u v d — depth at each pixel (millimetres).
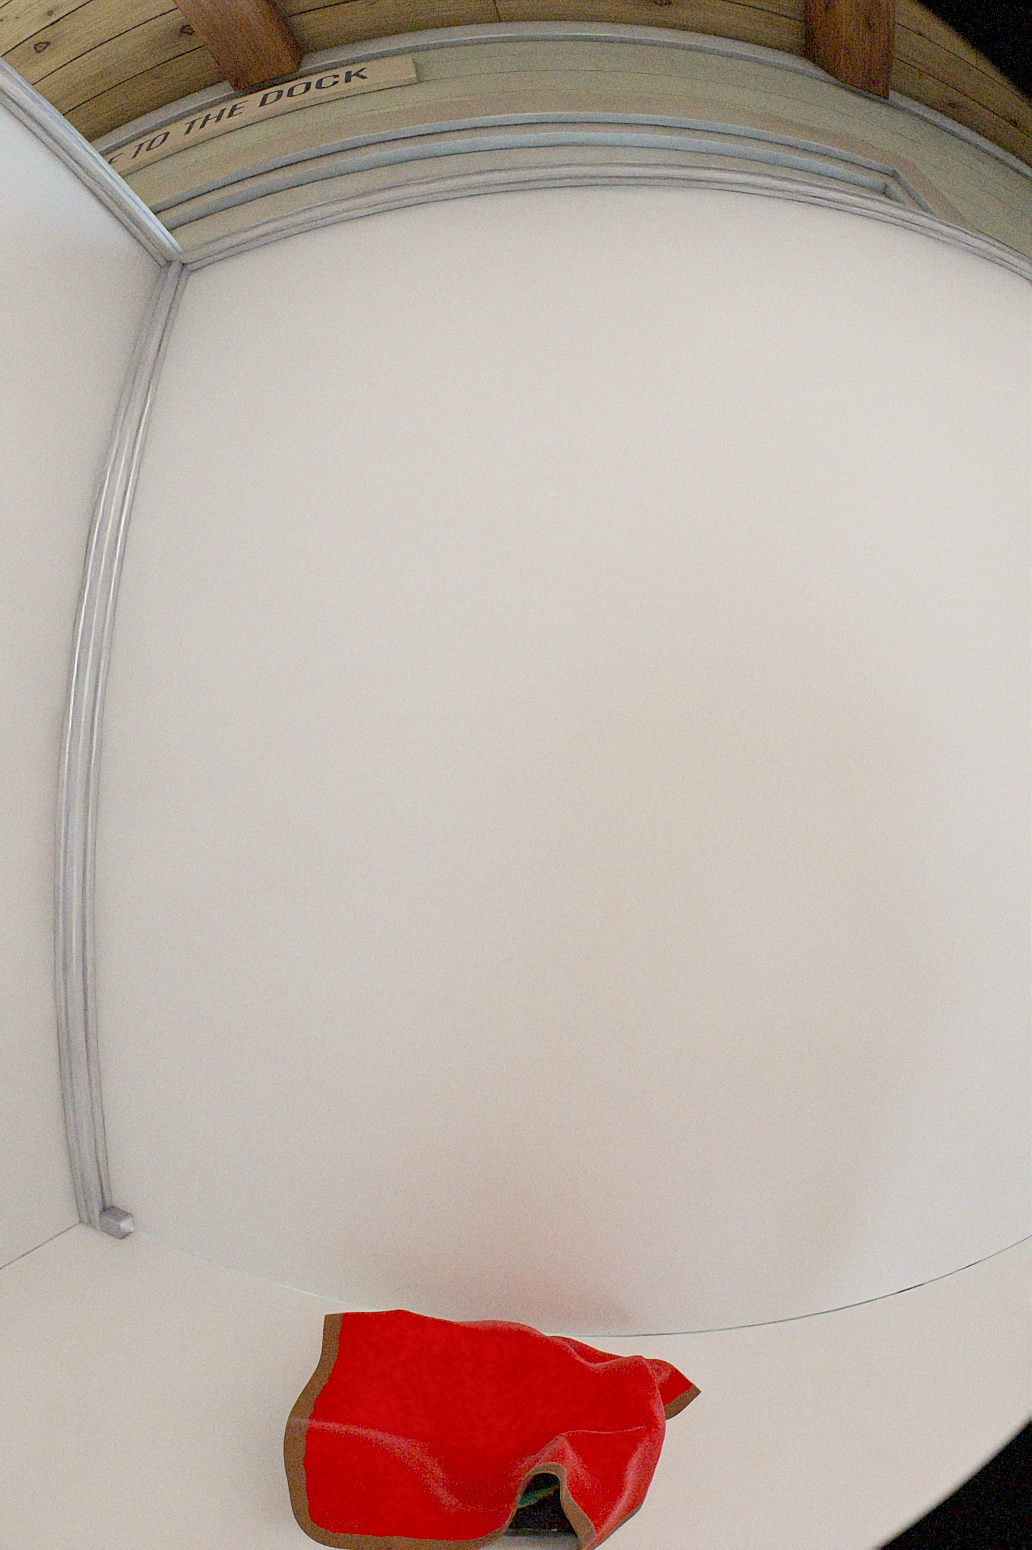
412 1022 285
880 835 210
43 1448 112
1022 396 157
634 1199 229
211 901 333
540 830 275
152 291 410
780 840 231
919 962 191
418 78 531
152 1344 214
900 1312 119
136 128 743
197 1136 320
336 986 301
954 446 192
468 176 312
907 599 211
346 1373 166
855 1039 200
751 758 241
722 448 256
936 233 163
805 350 235
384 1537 66
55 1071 336
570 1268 232
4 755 320
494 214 321
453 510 308
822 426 232
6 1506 64
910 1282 135
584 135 430
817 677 230
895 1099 181
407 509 318
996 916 172
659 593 265
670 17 329
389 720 308
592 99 405
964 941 180
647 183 275
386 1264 268
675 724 256
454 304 324
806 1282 173
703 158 390
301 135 548
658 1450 94
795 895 225
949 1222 137
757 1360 147
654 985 245
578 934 262
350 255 361
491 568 297
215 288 408
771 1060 216
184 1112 325
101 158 284
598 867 263
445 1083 274
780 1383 120
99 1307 238
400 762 303
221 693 346
